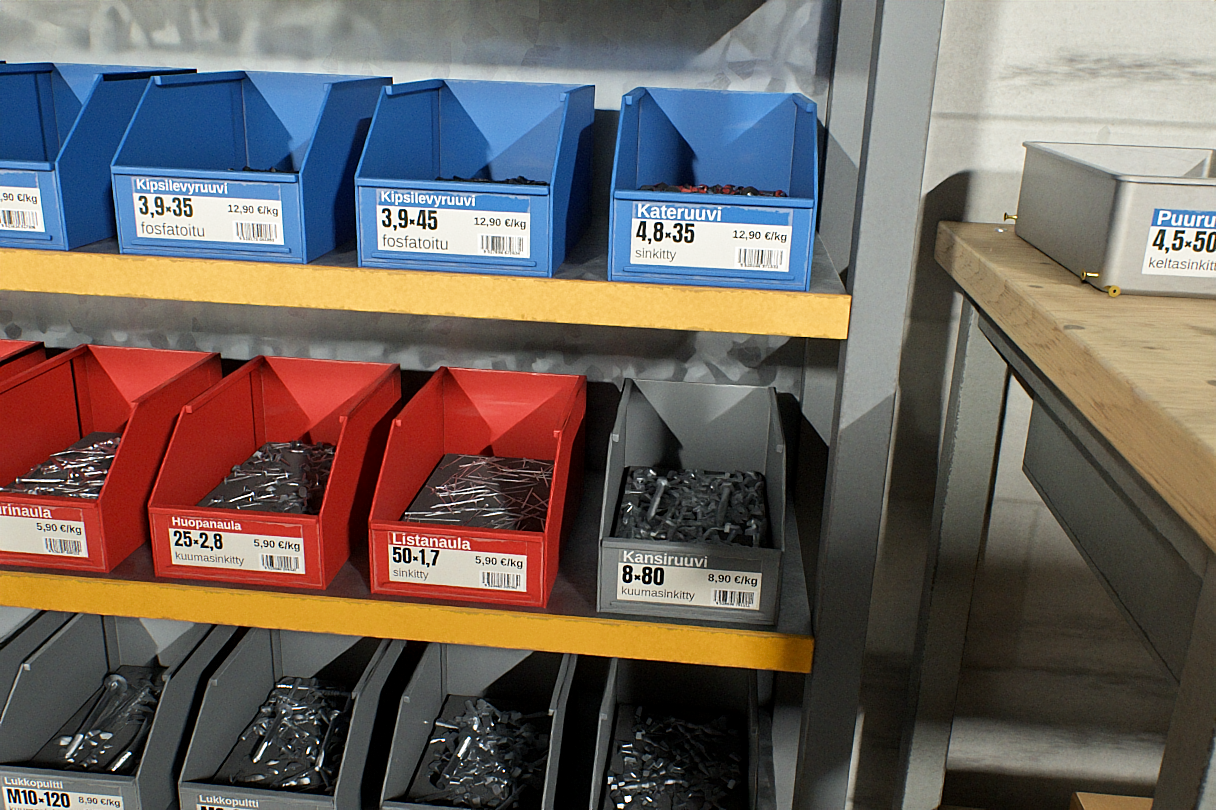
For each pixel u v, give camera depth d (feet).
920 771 3.974
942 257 3.470
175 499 3.146
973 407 3.529
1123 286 2.549
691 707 3.939
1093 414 2.050
